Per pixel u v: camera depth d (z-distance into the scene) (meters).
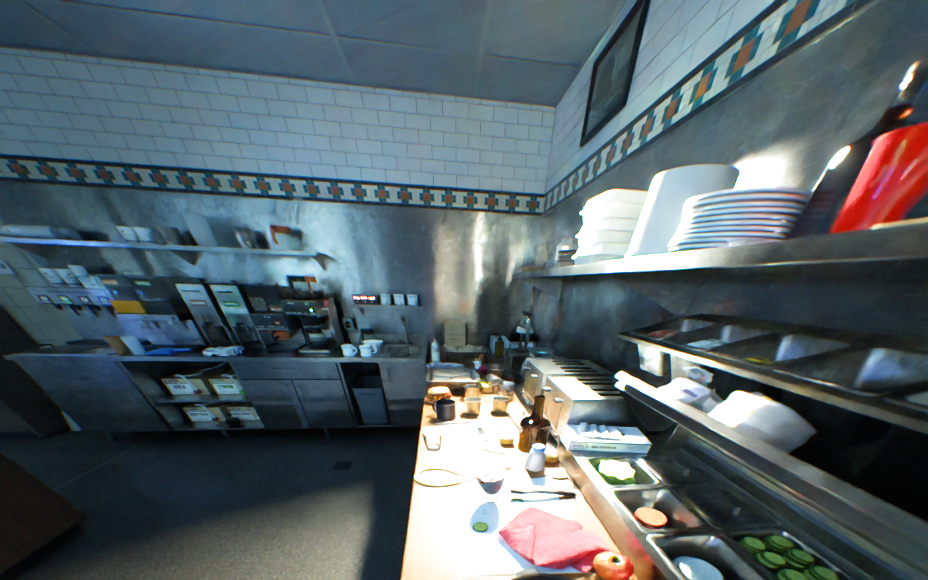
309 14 1.355
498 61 1.598
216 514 1.839
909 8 0.511
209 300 2.158
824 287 0.643
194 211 2.124
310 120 1.906
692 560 0.633
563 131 1.885
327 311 2.217
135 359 2.101
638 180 1.214
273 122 1.896
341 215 2.223
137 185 2.012
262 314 2.189
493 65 1.629
